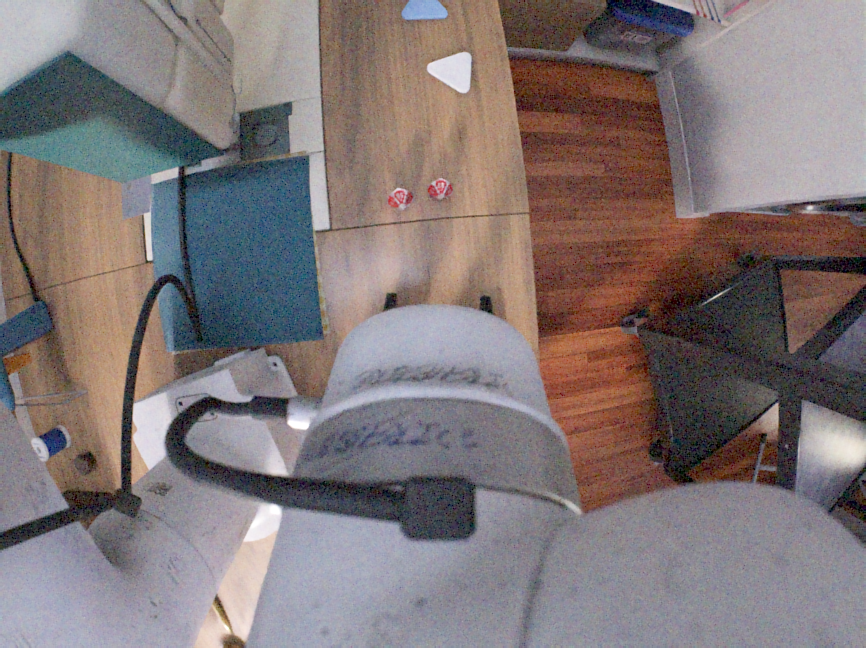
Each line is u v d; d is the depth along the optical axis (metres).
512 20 0.747
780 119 0.604
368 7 0.268
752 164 0.739
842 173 0.477
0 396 0.186
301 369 0.312
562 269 1.086
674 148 1.030
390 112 0.287
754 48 0.595
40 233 0.258
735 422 1.037
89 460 0.288
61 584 0.069
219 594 0.340
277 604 0.051
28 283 0.258
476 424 0.072
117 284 0.280
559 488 0.069
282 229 0.292
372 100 0.284
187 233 0.282
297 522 0.063
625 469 1.226
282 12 0.259
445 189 0.287
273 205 0.288
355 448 0.069
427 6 0.269
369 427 0.072
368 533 0.055
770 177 0.690
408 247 0.307
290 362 0.310
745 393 1.024
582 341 1.128
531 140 1.018
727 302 0.959
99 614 0.076
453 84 0.284
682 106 0.942
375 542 0.053
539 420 0.082
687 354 0.785
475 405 0.076
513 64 0.975
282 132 0.283
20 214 0.249
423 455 0.065
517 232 0.314
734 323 0.974
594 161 1.046
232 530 0.184
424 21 0.276
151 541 0.128
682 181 1.032
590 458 1.199
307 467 0.074
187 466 0.060
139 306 0.286
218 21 0.158
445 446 0.067
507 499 0.060
